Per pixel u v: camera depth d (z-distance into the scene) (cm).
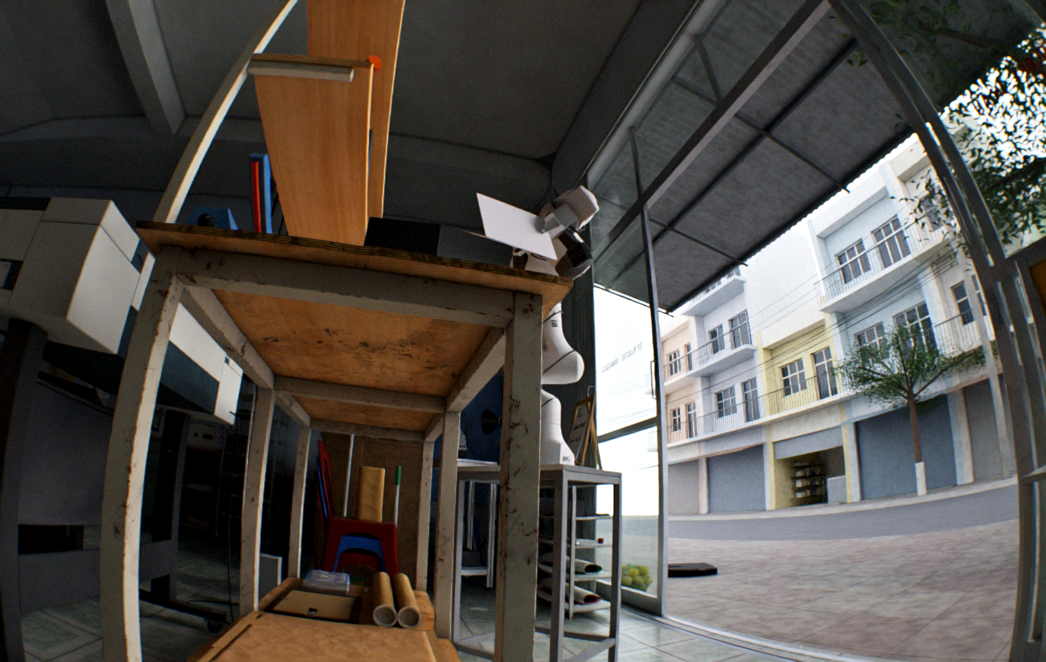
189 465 315.7
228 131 363.3
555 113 387.4
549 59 330.4
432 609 129.8
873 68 214.2
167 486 119.3
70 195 377.0
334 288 55.4
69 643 58.2
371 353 90.0
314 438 394.9
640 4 273.2
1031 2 39.8
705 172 355.5
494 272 57.9
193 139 54.3
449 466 116.0
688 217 412.1
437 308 58.7
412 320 73.2
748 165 333.1
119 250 64.2
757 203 367.3
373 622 106.2
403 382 110.2
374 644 79.5
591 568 219.4
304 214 107.8
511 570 49.8
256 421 105.0
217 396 127.1
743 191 361.7
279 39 294.3
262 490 101.9
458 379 104.6
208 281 51.8
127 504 38.6
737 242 423.3
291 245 51.7
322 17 82.8
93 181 381.5
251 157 67.7
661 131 330.9
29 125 287.1
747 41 238.1
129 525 38.4
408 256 55.2
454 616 117.6
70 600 55.1
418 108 382.5
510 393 57.5
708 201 385.6
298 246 52.0
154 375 46.3
